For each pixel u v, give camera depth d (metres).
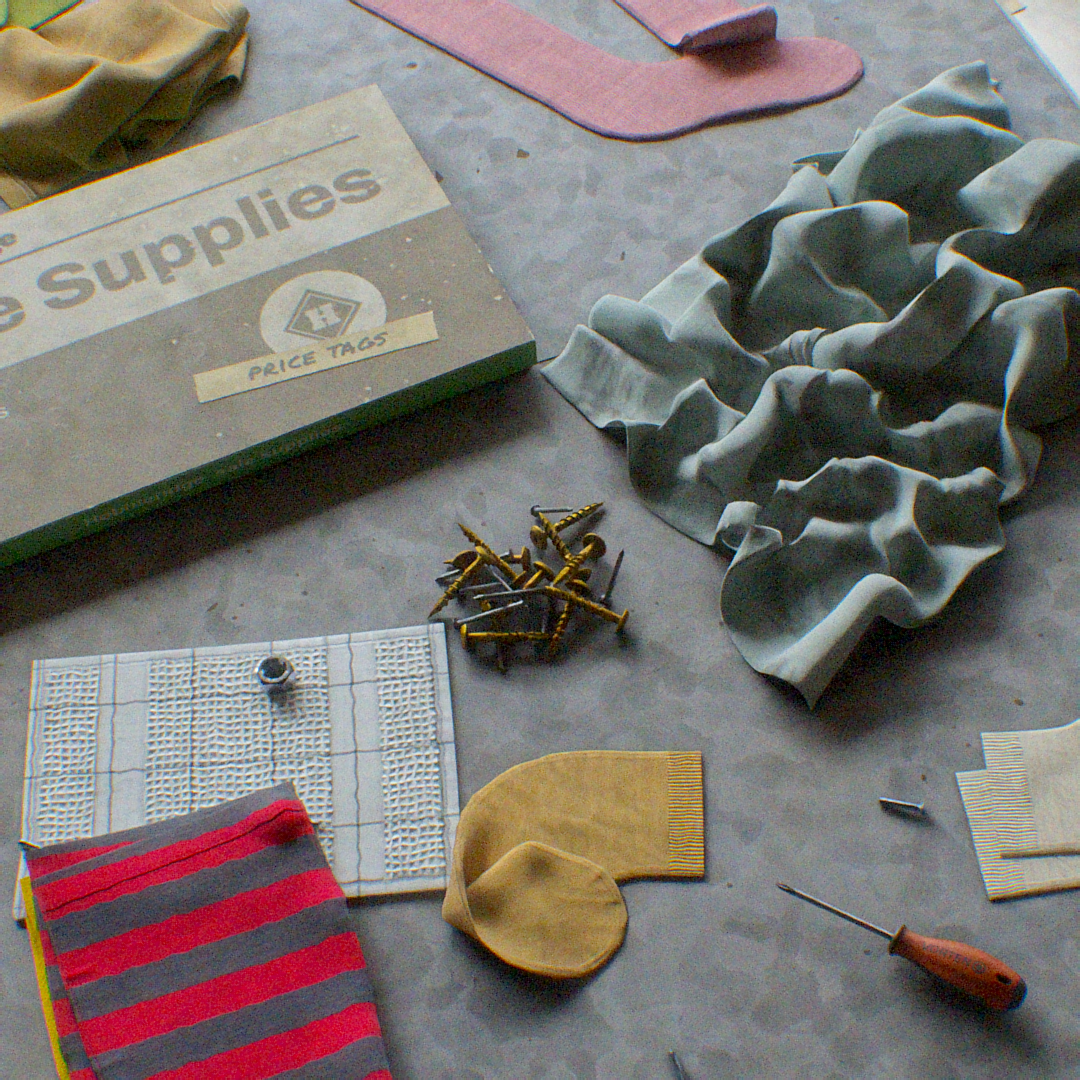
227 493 1.499
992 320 1.498
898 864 1.323
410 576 1.455
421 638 1.424
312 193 1.612
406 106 1.702
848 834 1.335
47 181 1.669
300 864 1.321
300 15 1.767
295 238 1.587
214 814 1.344
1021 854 1.319
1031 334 1.482
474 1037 1.272
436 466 1.505
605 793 1.356
